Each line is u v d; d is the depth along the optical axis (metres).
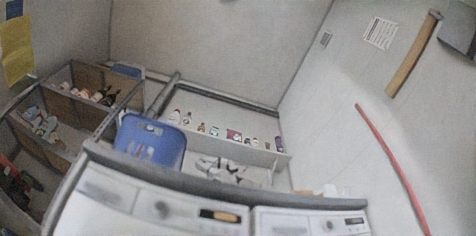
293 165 1.557
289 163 1.637
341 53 1.271
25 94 0.657
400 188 0.558
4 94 0.452
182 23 1.710
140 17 1.630
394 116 0.705
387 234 0.517
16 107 0.602
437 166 0.410
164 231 0.426
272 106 2.359
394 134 0.682
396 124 0.682
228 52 1.923
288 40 1.820
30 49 0.544
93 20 1.303
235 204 0.608
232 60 1.981
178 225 0.454
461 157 0.306
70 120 1.047
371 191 0.714
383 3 0.833
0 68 0.365
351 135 0.988
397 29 0.725
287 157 1.430
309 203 0.615
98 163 0.500
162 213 0.449
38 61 0.759
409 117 0.612
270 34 1.788
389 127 0.723
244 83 2.160
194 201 0.537
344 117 1.095
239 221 0.531
